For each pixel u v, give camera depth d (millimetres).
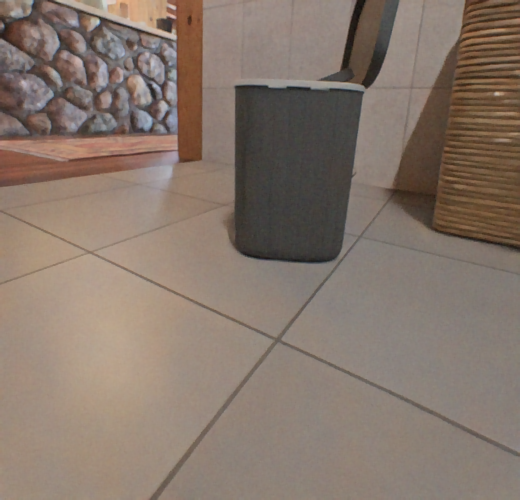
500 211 505
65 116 2085
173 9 7309
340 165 379
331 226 398
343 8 908
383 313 314
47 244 429
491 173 503
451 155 528
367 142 937
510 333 294
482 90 487
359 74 481
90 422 190
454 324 302
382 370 241
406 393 221
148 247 438
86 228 494
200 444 180
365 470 172
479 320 311
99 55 2245
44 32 1916
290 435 187
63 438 180
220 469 168
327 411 204
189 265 393
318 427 193
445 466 177
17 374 221
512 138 480
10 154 1184
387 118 896
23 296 310
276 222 399
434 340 278
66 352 242
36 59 1915
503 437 195
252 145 379
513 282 393
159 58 2711
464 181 524
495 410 213
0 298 305
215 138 1243
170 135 2629
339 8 914
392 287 365
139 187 780
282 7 1005
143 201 661
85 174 899
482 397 222
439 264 433
